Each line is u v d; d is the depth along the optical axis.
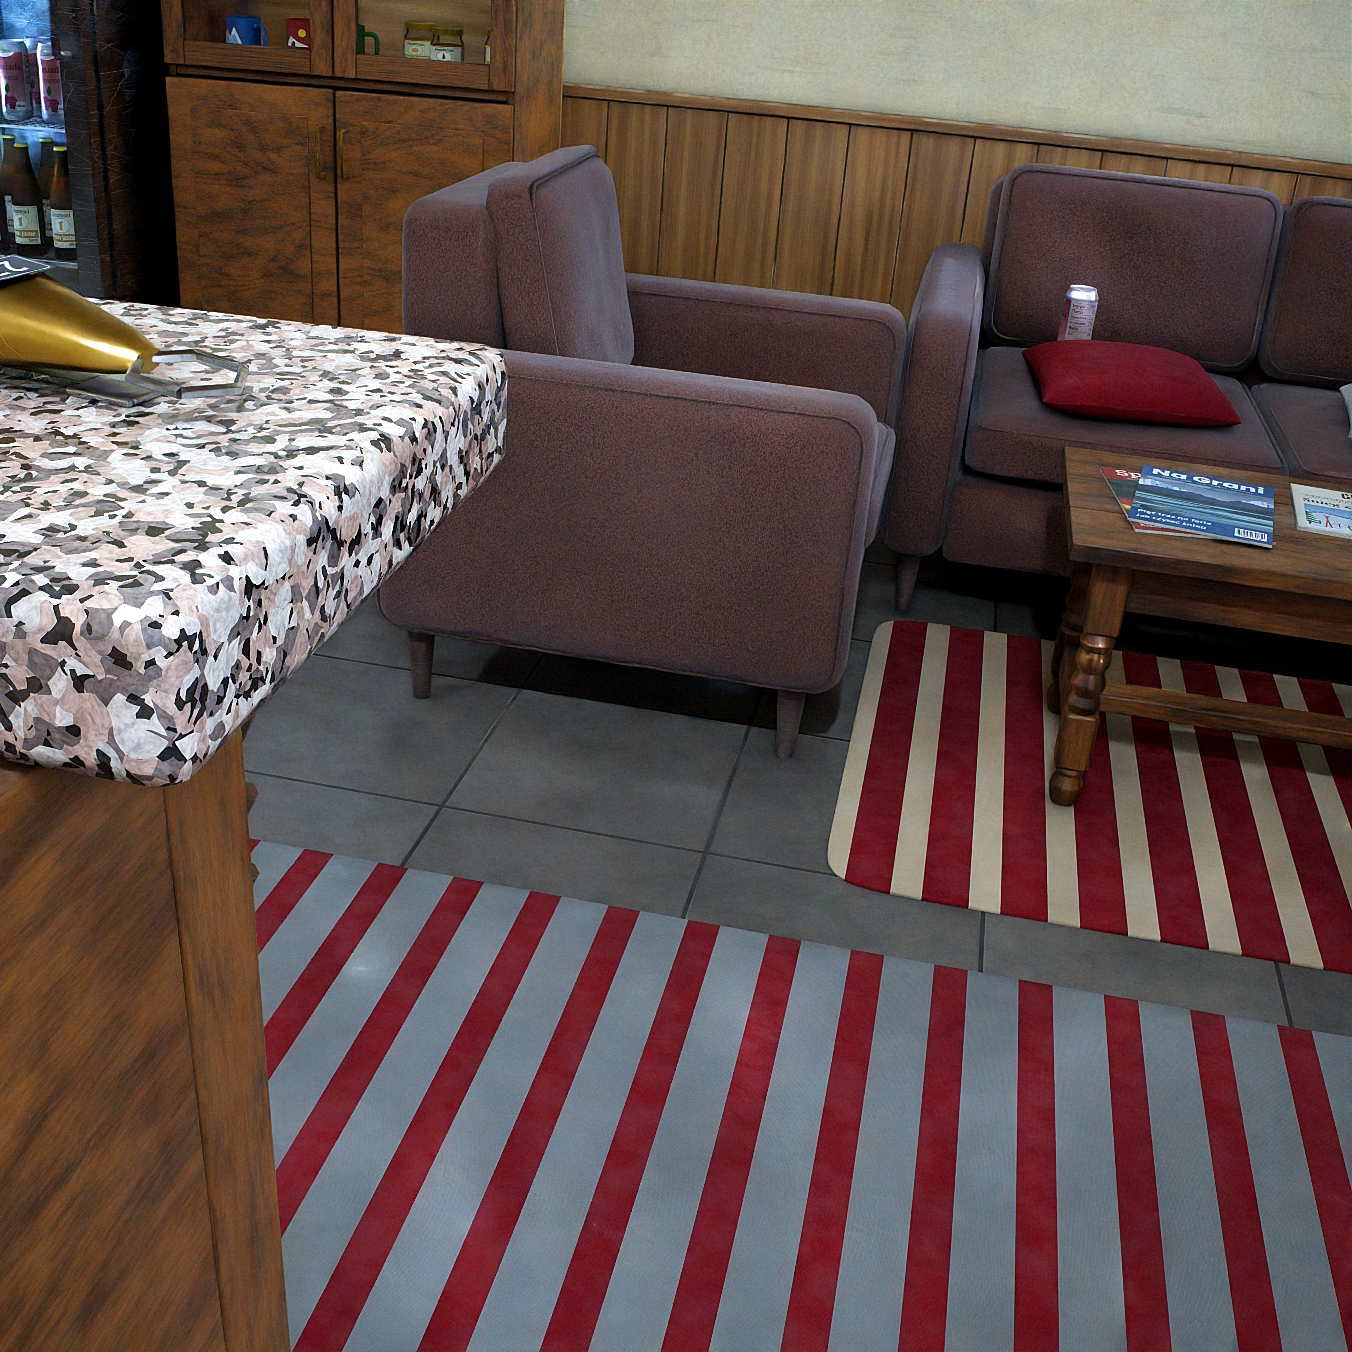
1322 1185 1.639
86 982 0.286
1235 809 2.364
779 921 2.025
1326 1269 1.531
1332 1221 1.591
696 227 3.541
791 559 2.207
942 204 3.402
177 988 0.326
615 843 2.167
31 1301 0.282
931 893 2.100
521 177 2.236
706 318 2.719
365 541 0.314
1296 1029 1.882
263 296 3.397
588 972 1.892
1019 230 3.103
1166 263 3.056
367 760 2.325
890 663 2.752
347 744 2.364
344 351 0.378
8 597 0.241
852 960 1.951
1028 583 3.154
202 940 0.334
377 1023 1.777
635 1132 1.647
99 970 0.290
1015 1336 1.434
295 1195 1.531
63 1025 0.280
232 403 0.334
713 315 2.716
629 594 2.289
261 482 0.291
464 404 0.364
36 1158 0.277
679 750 2.421
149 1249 0.330
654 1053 1.765
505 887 2.043
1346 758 2.543
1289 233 3.030
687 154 3.471
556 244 2.270
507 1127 1.640
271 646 0.276
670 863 2.131
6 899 0.255
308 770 2.286
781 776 2.370
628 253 3.601
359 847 2.112
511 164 2.610
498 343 2.329
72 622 0.239
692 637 2.295
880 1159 1.635
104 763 0.250
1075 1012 1.885
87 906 0.282
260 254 3.354
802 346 2.705
